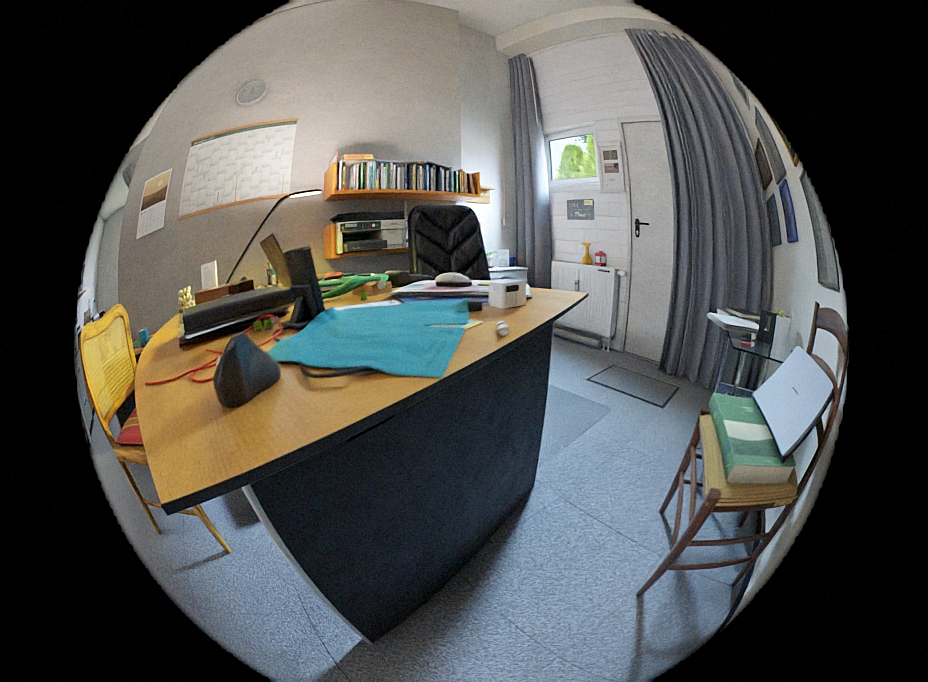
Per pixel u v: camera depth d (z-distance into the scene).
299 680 0.201
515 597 0.657
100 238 1.106
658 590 0.540
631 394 1.822
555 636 0.491
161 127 0.618
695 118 1.230
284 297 0.659
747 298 1.408
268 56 0.986
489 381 0.674
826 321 0.283
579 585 0.663
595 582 0.659
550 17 1.503
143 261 1.059
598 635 0.453
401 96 1.808
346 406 0.291
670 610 0.432
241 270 1.599
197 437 0.206
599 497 1.034
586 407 1.725
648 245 2.171
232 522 0.792
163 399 0.260
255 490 0.274
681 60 0.907
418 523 0.551
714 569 0.495
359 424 0.267
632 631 0.419
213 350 0.459
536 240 2.945
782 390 0.475
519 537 0.896
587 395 1.867
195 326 0.486
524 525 0.948
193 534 0.629
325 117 1.571
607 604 0.561
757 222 1.125
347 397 0.309
